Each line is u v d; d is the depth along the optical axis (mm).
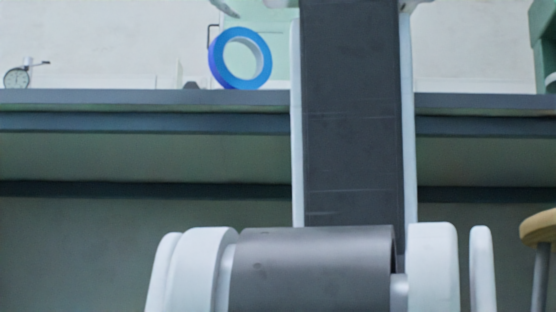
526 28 2413
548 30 2062
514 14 2423
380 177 1037
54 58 2396
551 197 2239
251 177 2207
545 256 1450
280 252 679
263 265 671
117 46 2403
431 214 2284
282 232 705
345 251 672
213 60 1727
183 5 2432
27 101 1729
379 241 677
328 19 1056
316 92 1053
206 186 2251
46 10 2432
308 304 649
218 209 2289
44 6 2435
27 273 2248
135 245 2266
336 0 1056
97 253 2261
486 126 1748
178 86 1814
